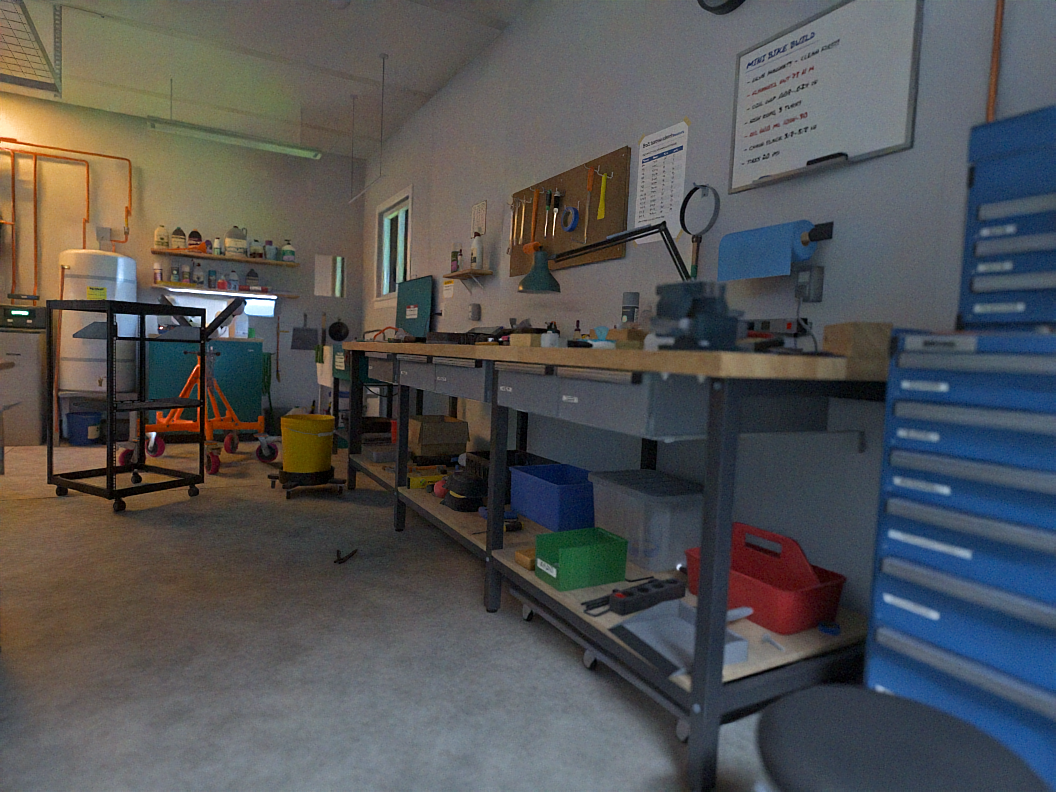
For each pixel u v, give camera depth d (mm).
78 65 4421
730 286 2164
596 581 1816
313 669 1714
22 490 3491
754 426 1559
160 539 2753
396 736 1435
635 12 2620
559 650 1885
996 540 1038
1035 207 1086
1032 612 972
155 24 3792
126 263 5054
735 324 1332
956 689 1090
